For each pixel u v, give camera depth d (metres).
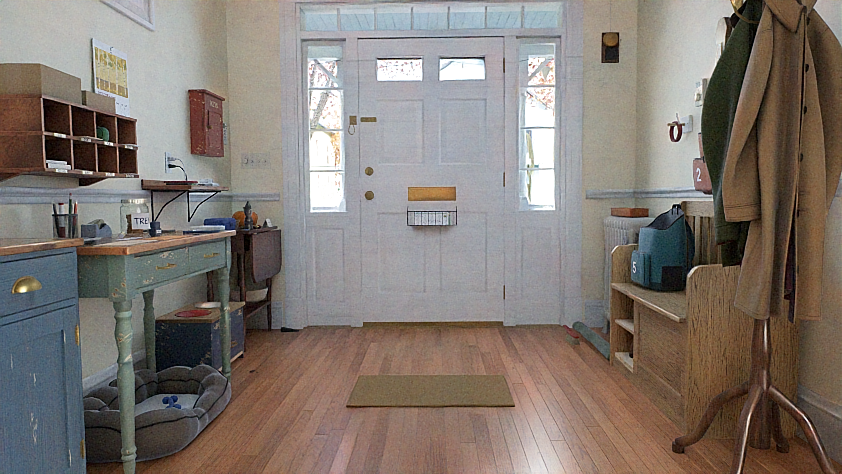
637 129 4.151
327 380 3.067
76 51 2.435
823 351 2.171
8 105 1.883
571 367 3.264
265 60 4.203
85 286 1.918
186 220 3.496
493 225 4.250
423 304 4.295
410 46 4.182
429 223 4.163
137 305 2.916
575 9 4.119
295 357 3.522
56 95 1.984
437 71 4.189
